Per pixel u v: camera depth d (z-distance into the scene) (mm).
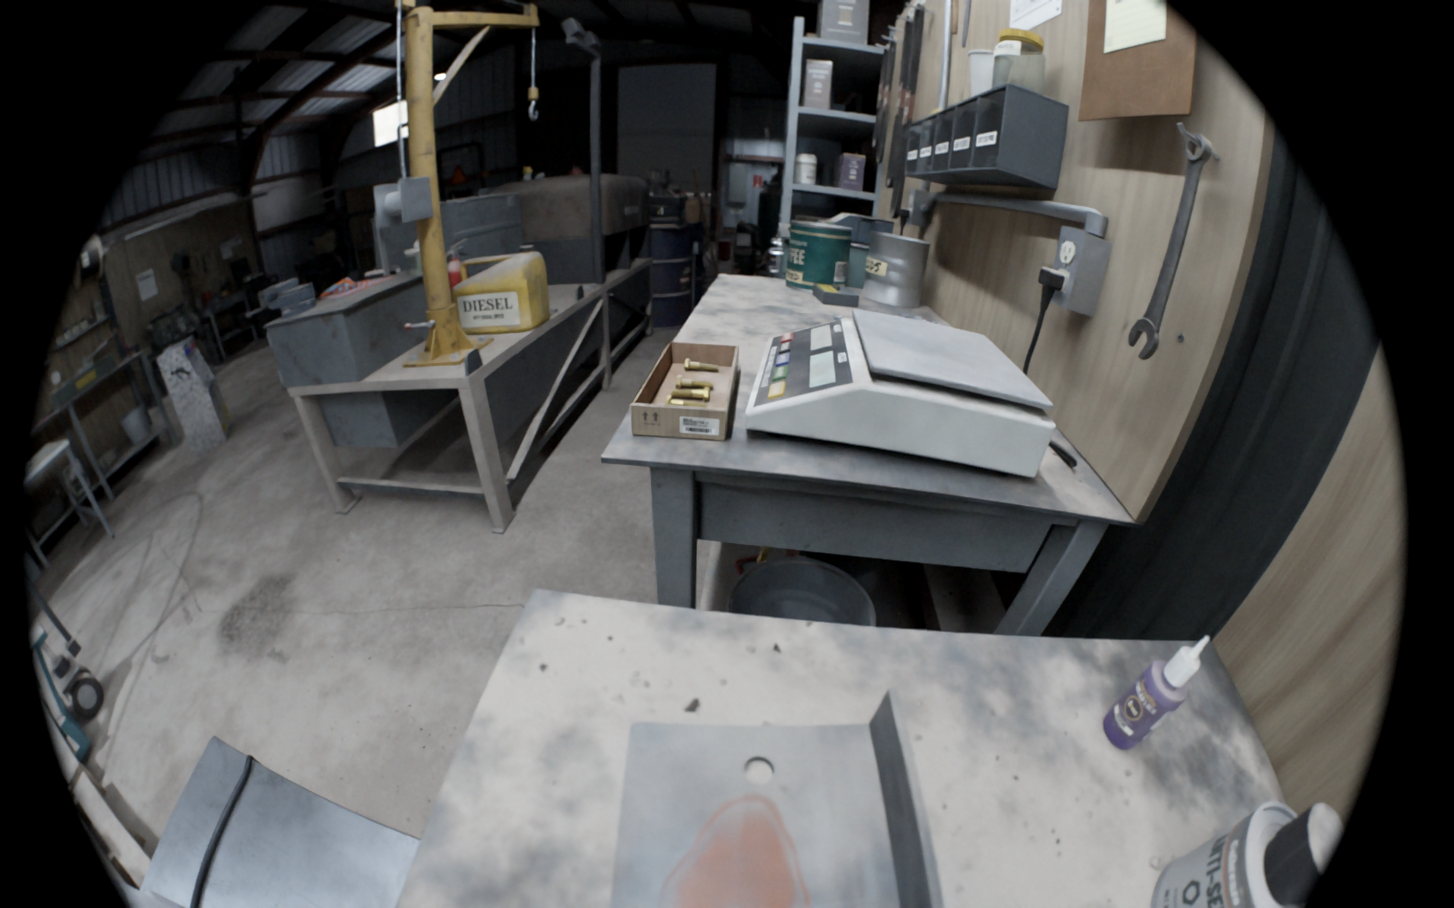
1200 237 259
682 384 558
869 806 202
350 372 1364
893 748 200
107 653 965
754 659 276
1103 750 217
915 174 874
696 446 463
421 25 769
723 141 7788
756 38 6076
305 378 1386
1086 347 490
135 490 1923
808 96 1474
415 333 1641
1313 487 263
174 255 3198
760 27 5814
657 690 257
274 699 1067
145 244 2674
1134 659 268
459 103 7196
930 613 1065
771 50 6358
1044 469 476
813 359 513
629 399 2683
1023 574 977
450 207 1626
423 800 947
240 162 3713
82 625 1007
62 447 1031
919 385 429
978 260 808
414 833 877
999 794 205
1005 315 715
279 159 6268
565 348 2085
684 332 764
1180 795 182
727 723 243
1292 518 298
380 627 1344
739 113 7376
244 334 5044
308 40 3330
